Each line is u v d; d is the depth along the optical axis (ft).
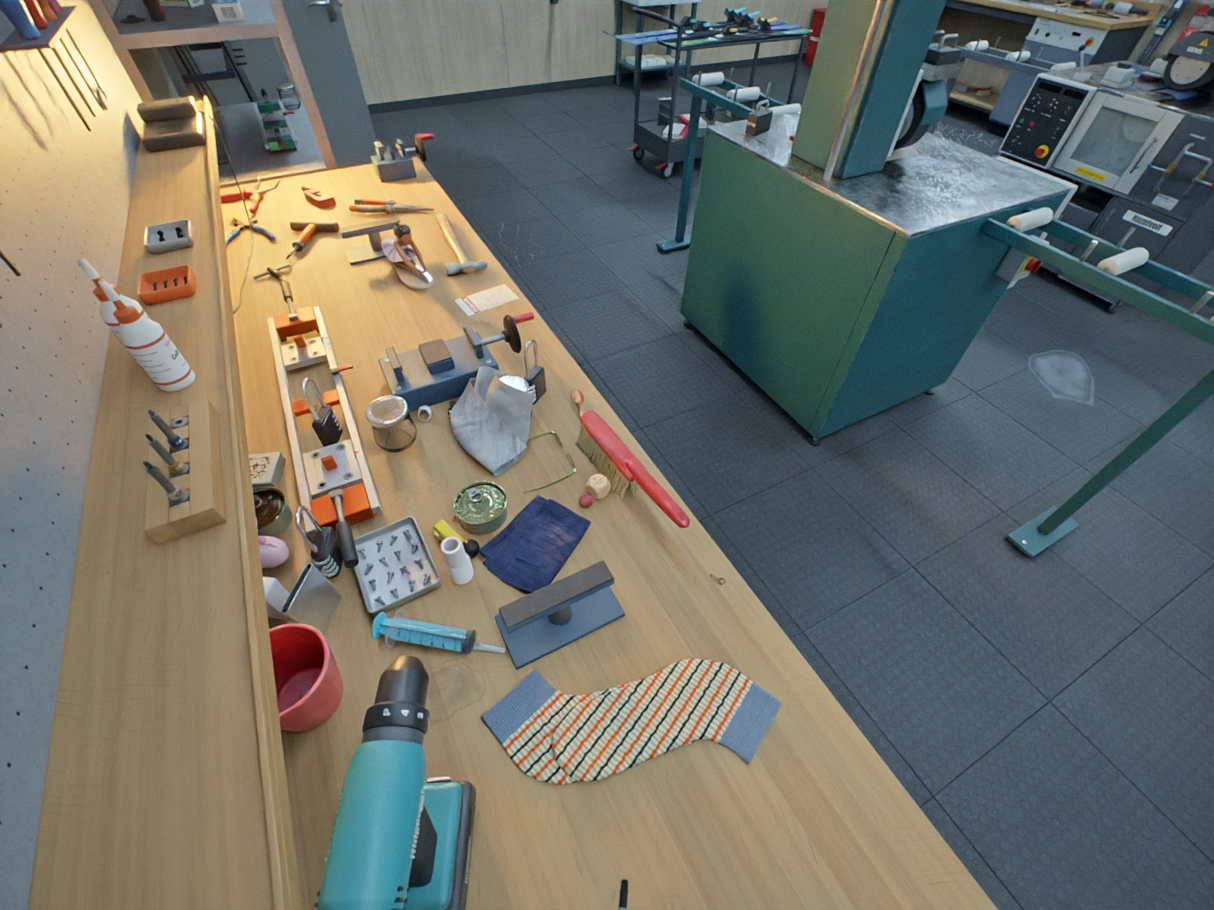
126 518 1.766
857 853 1.810
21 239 2.011
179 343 2.400
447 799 1.688
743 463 6.906
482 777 1.940
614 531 2.667
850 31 5.021
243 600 1.581
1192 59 8.110
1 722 1.204
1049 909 3.969
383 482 2.844
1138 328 9.183
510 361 3.549
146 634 1.505
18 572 1.414
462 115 16.040
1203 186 7.870
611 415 3.223
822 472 6.831
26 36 2.460
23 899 1.099
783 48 20.842
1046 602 5.668
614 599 2.393
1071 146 9.080
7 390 1.633
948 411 7.653
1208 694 5.049
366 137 11.957
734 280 7.300
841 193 5.425
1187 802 4.447
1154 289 9.631
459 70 16.281
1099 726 4.843
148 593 1.589
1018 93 14.882
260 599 1.610
